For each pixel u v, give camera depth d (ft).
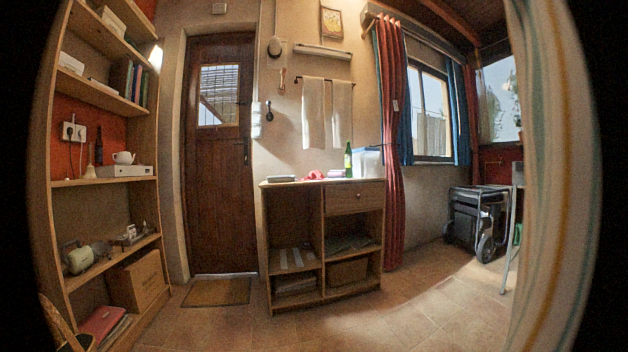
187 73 4.381
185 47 4.231
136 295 2.332
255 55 4.516
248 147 5.113
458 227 5.263
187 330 2.722
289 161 4.915
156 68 3.248
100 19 1.317
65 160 1.327
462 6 4.604
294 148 4.938
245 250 5.188
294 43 4.516
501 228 5.531
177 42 3.823
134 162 3.202
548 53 0.204
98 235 2.075
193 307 3.410
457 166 7.062
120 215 2.828
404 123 5.251
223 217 5.000
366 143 5.548
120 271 2.195
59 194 1.184
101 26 1.409
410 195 6.163
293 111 4.888
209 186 4.852
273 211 4.737
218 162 4.905
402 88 4.880
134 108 2.744
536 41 0.258
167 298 3.418
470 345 1.993
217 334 2.830
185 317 3.042
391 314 3.332
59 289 0.737
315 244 4.371
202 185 4.789
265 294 4.291
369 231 4.788
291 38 4.767
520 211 4.612
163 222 3.970
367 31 5.084
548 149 0.255
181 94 4.330
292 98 4.864
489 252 4.090
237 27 4.529
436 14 5.498
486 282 3.295
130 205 3.191
